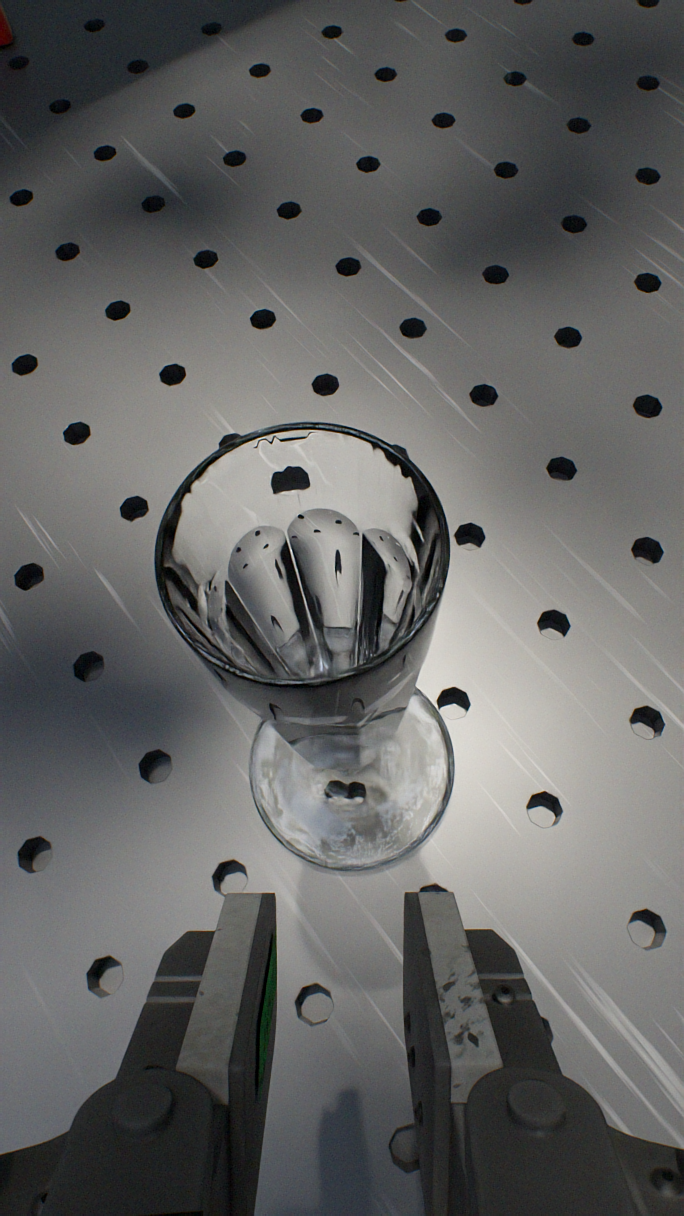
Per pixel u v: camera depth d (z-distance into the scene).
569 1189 0.061
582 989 0.259
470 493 0.333
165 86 0.445
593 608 0.311
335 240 0.393
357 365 0.362
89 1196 0.061
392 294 0.378
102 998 0.264
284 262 0.389
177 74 0.449
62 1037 0.260
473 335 0.366
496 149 0.414
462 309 0.373
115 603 0.321
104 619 0.318
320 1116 0.248
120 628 0.316
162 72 0.450
